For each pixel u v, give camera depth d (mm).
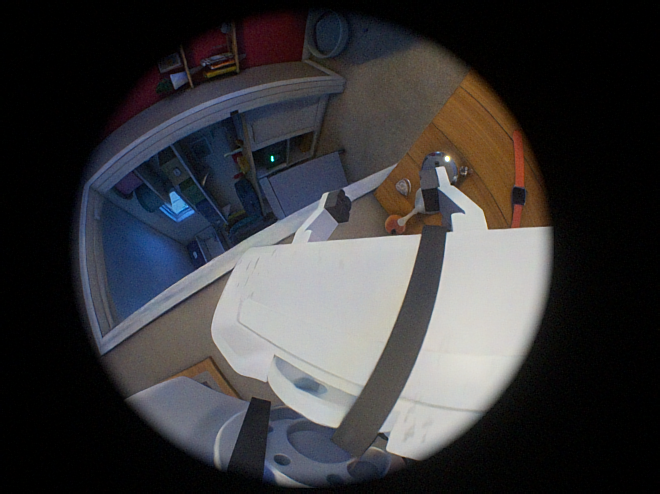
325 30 662
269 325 78
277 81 862
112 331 341
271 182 1382
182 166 1187
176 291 441
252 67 934
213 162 1672
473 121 203
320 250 78
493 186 240
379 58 671
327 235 117
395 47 536
